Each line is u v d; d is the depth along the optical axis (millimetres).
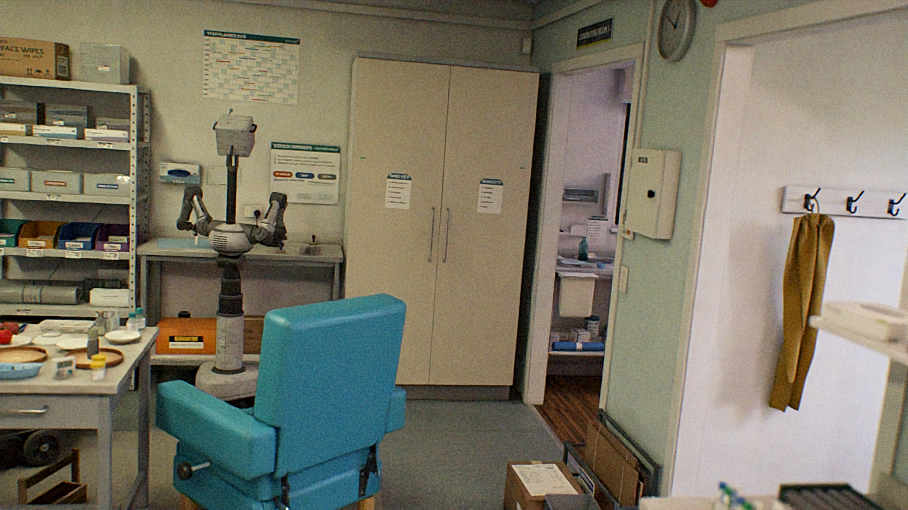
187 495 3096
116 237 4755
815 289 3005
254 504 2801
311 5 4943
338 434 2948
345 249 4951
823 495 1738
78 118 4683
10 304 4643
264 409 2731
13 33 4694
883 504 1883
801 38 2925
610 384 3677
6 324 2990
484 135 4697
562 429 4633
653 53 3364
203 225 4388
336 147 5129
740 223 3006
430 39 5135
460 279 4820
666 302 3145
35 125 4471
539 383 5007
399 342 3067
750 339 3098
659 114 3281
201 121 4967
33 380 2580
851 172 3054
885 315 1622
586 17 4216
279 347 2648
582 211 5519
